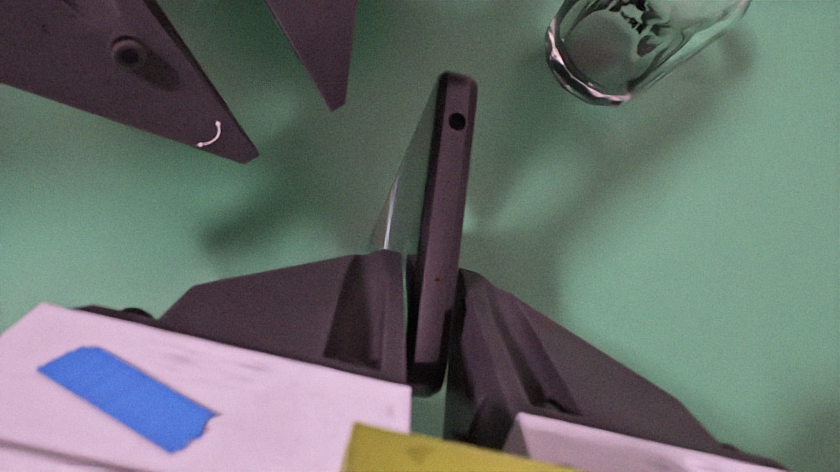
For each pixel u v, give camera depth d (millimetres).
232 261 251
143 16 103
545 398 87
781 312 293
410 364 101
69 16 98
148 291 243
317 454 53
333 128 271
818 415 286
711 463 69
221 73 267
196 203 253
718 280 291
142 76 110
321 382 63
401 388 66
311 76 128
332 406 60
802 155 315
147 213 249
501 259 273
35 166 245
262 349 69
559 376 86
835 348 295
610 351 273
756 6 331
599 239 284
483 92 289
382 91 279
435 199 108
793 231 304
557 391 85
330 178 266
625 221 288
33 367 53
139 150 254
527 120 290
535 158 286
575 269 278
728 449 80
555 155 289
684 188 298
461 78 115
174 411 53
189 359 60
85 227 243
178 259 247
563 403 82
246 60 270
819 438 283
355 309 99
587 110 297
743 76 319
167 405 53
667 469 66
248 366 62
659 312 282
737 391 280
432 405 254
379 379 69
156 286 244
